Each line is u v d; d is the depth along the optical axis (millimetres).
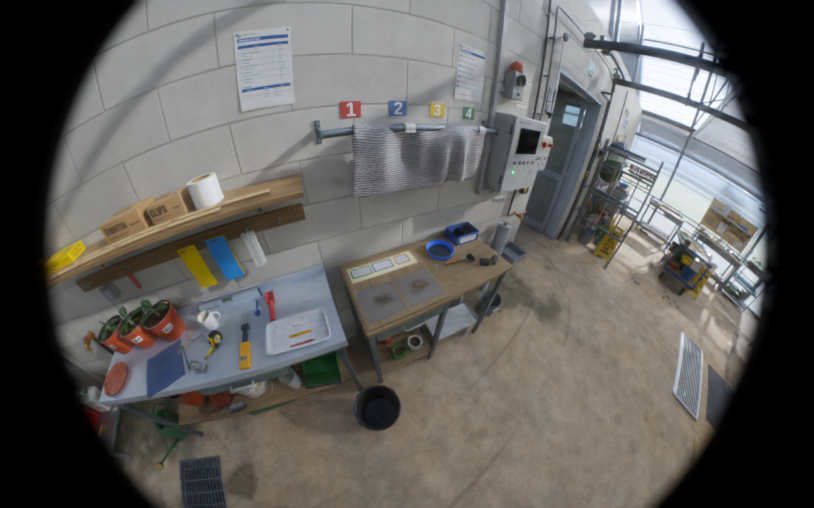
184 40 292
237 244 809
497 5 664
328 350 799
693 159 2059
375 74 707
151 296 634
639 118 2971
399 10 566
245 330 761
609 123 2045
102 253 300
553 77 1116
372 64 676
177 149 476
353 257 1210
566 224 2960
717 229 1803
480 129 963
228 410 845
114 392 313
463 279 1125
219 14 307
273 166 729
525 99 1126
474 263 1233
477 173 1313
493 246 1816
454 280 1118
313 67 588
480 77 907
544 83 1115
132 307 576
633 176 1755
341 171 894
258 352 711
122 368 414
